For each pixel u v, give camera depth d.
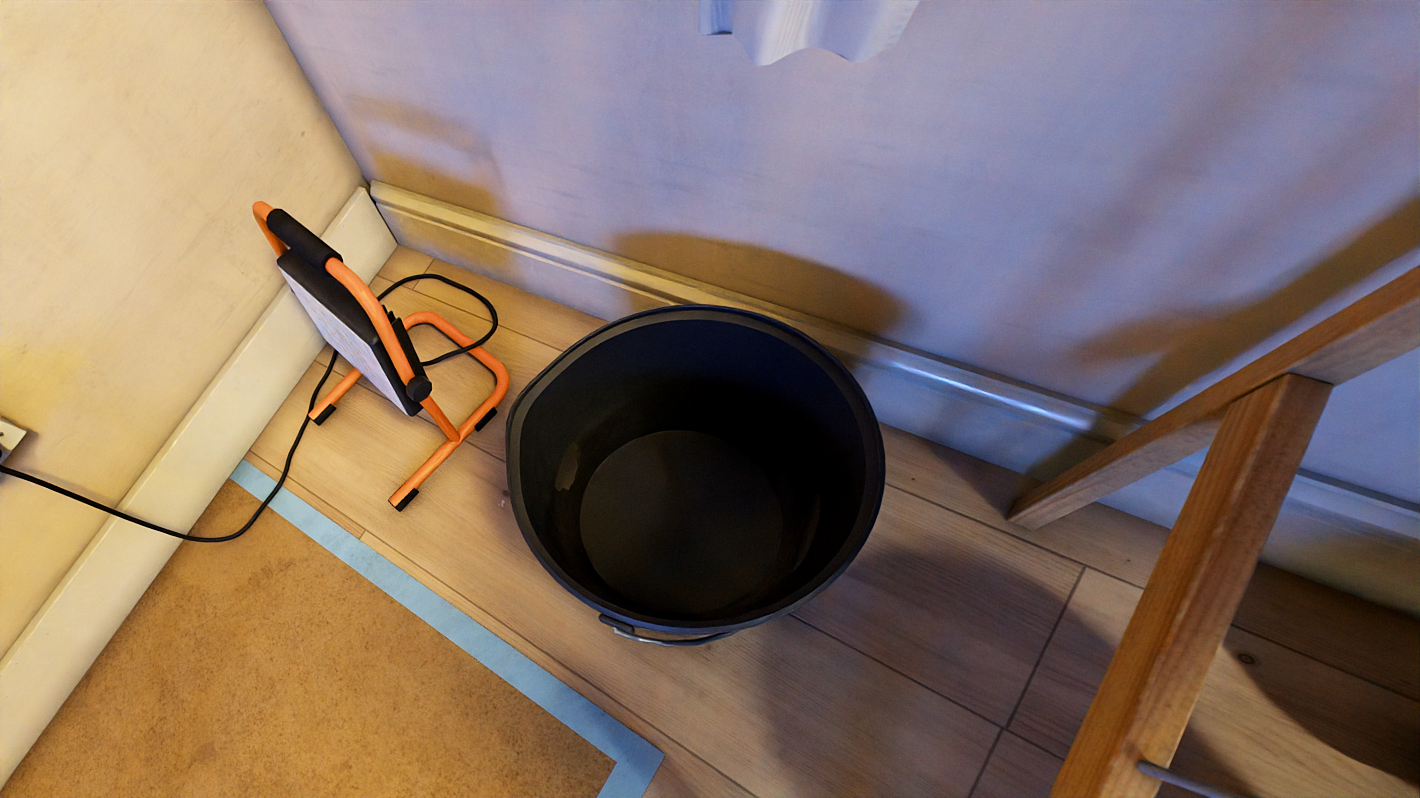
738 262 0.615
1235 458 0.337
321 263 0.564
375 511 0.848
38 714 0.870
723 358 0.585
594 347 0.577
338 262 0.563
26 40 0.544
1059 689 0.553
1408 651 0.494
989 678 0.572
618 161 0.588
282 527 0.887
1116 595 0.564
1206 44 0.296
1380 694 0.490
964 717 0.567
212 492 0.940
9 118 0.559
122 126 0.634
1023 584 0.589
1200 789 0.276
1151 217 0.373
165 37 0.628
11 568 0.757
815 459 0.560
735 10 0.356
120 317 0.722
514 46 0.539
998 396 0.552
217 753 0.791
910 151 0.421
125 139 0.641
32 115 0.571
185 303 0.780
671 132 0.522
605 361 0.599
